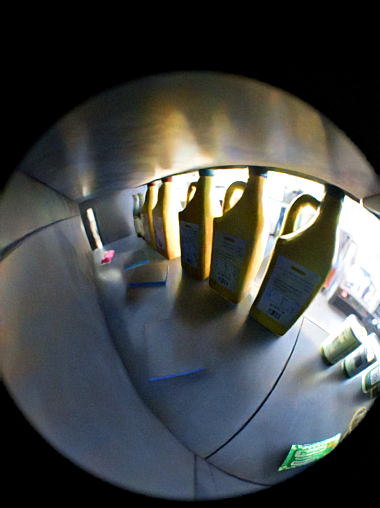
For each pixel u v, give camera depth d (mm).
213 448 83
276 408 121
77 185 151
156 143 93
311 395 114
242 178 2090
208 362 206
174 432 108
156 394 158
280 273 177
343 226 608
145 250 565
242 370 189
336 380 107
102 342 166
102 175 167
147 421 96
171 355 204
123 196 608
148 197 418
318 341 200
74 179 110
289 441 56
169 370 183
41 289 59
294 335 228
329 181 79
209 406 144
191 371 185
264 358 201
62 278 115
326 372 136
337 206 72
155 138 78
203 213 256
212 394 160
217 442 92
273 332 242
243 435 96
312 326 236
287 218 151
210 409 140
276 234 2321
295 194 2343
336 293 819
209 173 210
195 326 266
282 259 164
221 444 88
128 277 404
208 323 271
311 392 119
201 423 122
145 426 81
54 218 110
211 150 128
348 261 650
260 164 157
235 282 266
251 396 149
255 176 146
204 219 261
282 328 212
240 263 234
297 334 228
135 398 129
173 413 135
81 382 56
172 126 57
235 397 152
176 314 291
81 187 182
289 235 150
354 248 535
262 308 235
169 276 403
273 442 68
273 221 2143
